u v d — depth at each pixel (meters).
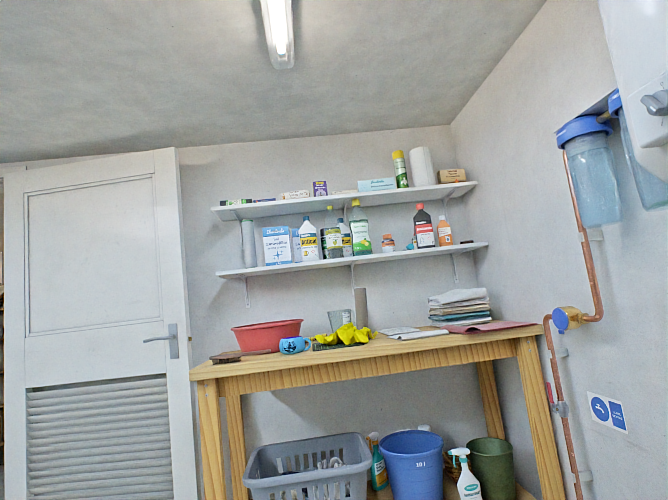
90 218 1.874
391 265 2.074
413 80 1.705
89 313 1.813
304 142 2.143
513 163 1.619
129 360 1.753
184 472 1.666
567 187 1.312
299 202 1.856
